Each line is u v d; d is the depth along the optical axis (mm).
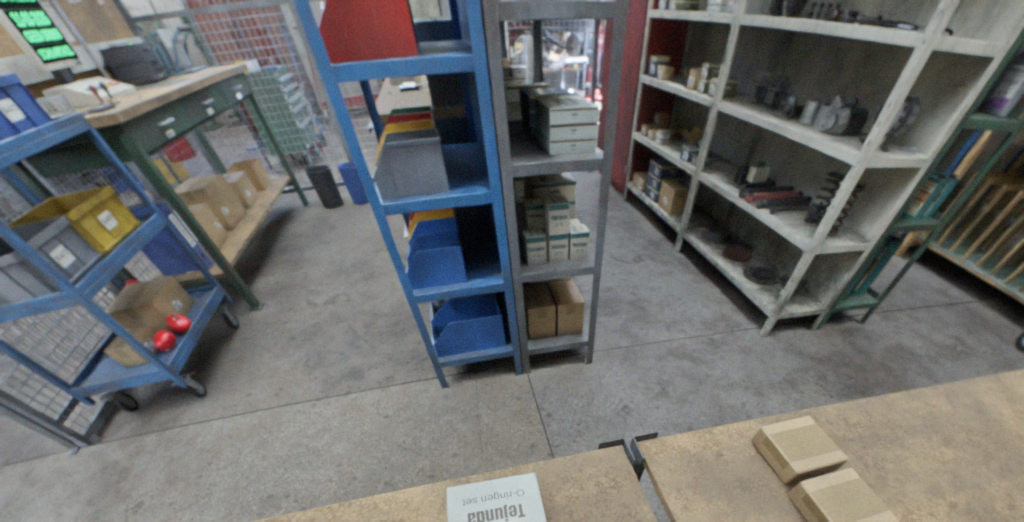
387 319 1907
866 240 1468
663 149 2246
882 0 1168
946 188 1343
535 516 309
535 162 966
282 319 1930
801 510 336
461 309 1512
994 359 1739
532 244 1220
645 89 2352
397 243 2460
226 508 1245
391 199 977
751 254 1996
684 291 2059
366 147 4072
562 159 983
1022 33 891
